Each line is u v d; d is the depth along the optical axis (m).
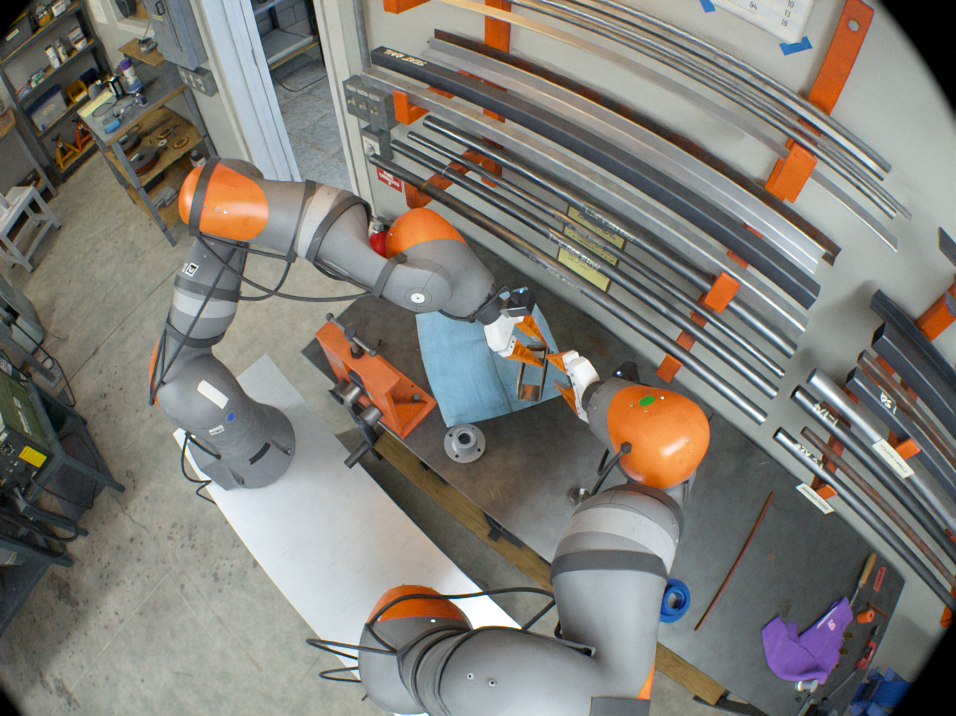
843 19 0.351
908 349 0.513
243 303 2.430
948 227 0.428
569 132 0.689
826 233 0.642
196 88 1.871
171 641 1.680
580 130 0.692
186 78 1.861
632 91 0.739
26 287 2.590
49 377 2.203
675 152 0.690
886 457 0.505
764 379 0.752
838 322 0.732
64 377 2.246
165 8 1.355
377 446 1.866
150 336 2.361
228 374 0.976
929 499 0.621
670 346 0.785
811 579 0.959
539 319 1.295
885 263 0.574
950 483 0.430
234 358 2.290
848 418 0.718
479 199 1.287
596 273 1.169
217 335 0.923
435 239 0.799
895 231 0.523
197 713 1.534
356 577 1.155
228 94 1.844
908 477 0.650
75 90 2.815
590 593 0.468
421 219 0.810
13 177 2.856
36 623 1.617
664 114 0.730
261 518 1.219
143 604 1.746
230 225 0.747
